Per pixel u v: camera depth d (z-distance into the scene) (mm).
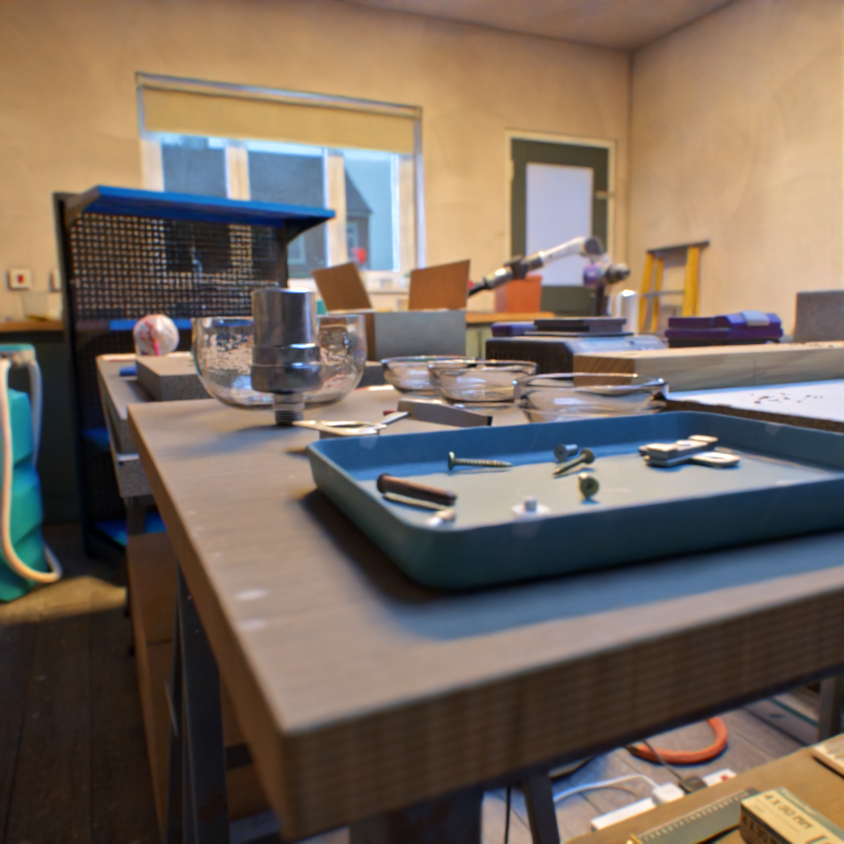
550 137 4674
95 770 1440
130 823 1285
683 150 4488
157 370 894
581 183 4836
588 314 5000
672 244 4633
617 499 272
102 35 3509
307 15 3908
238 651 165
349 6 3997
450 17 4205
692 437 353
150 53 3608
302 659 155
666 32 4487
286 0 3852
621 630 166
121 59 3557
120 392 1014
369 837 184
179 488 316
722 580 196
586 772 1405
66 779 1413
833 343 639
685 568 206
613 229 4987
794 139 3793
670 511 206
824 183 3660
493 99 4444
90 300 2632
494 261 4593
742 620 177
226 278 2976
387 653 157
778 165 3891
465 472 324
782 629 183
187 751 866
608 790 1350
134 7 3552
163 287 2806
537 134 4630
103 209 2629
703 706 175
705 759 1428
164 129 3724
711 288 4373
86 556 2767
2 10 3325
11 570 2318
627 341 670
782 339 1414
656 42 4622
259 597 190
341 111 4113
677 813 910
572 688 156
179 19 3644
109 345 2693
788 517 225
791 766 1000
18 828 1277
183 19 3652
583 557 199
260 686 145
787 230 3873
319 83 3982
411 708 139
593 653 157
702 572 202
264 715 141
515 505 266
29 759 1480
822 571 201
